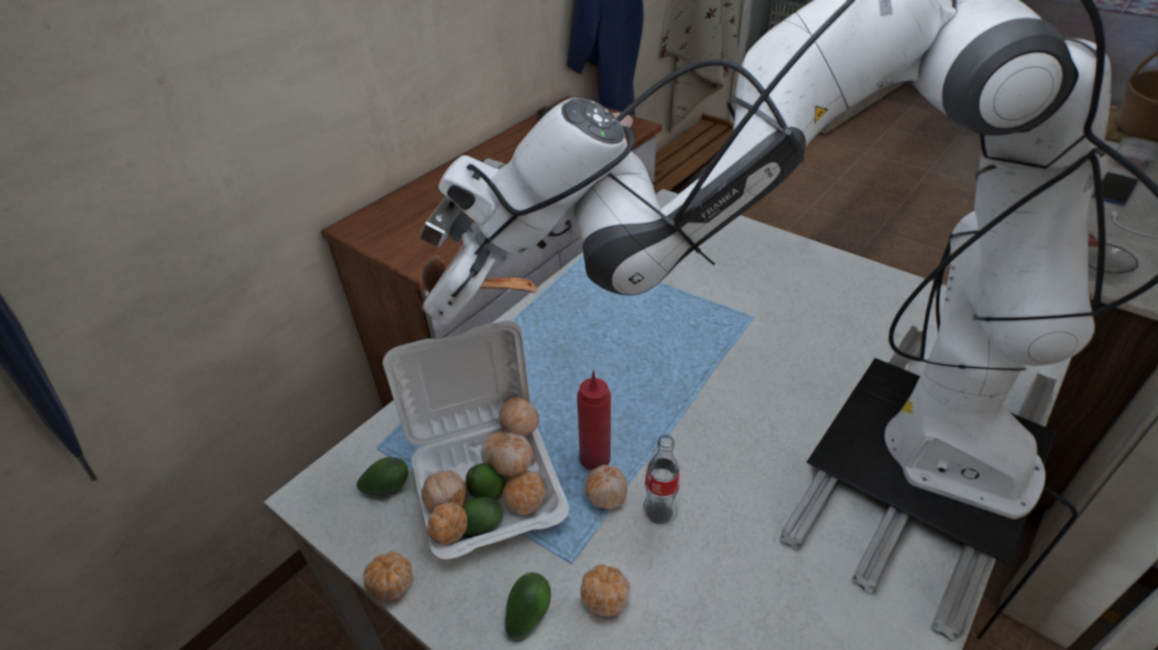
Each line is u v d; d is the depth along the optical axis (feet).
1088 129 2.245
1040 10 16.975
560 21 6.341
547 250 5.736
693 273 5.021
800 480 3.664
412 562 3.389
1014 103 2.053
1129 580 5.081
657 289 4.877
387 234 5.114
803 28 2.192
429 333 5.088
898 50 2.146
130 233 4.158
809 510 3.432
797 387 4.157
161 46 3.888
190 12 3.933
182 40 3.958
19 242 3.741
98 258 4.077
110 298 4.221
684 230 2.344
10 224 3.677
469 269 2.509
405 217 5.278
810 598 3.185
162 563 5.319
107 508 4.774
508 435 3.481
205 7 3.983
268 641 6.082
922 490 3.454
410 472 3.791
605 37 6.493
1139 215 5.689
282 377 5.488
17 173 3.611
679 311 4.692
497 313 5.542
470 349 3.554
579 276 5.020
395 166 5.517
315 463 3.860
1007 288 2.660
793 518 3.382
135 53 3.804
